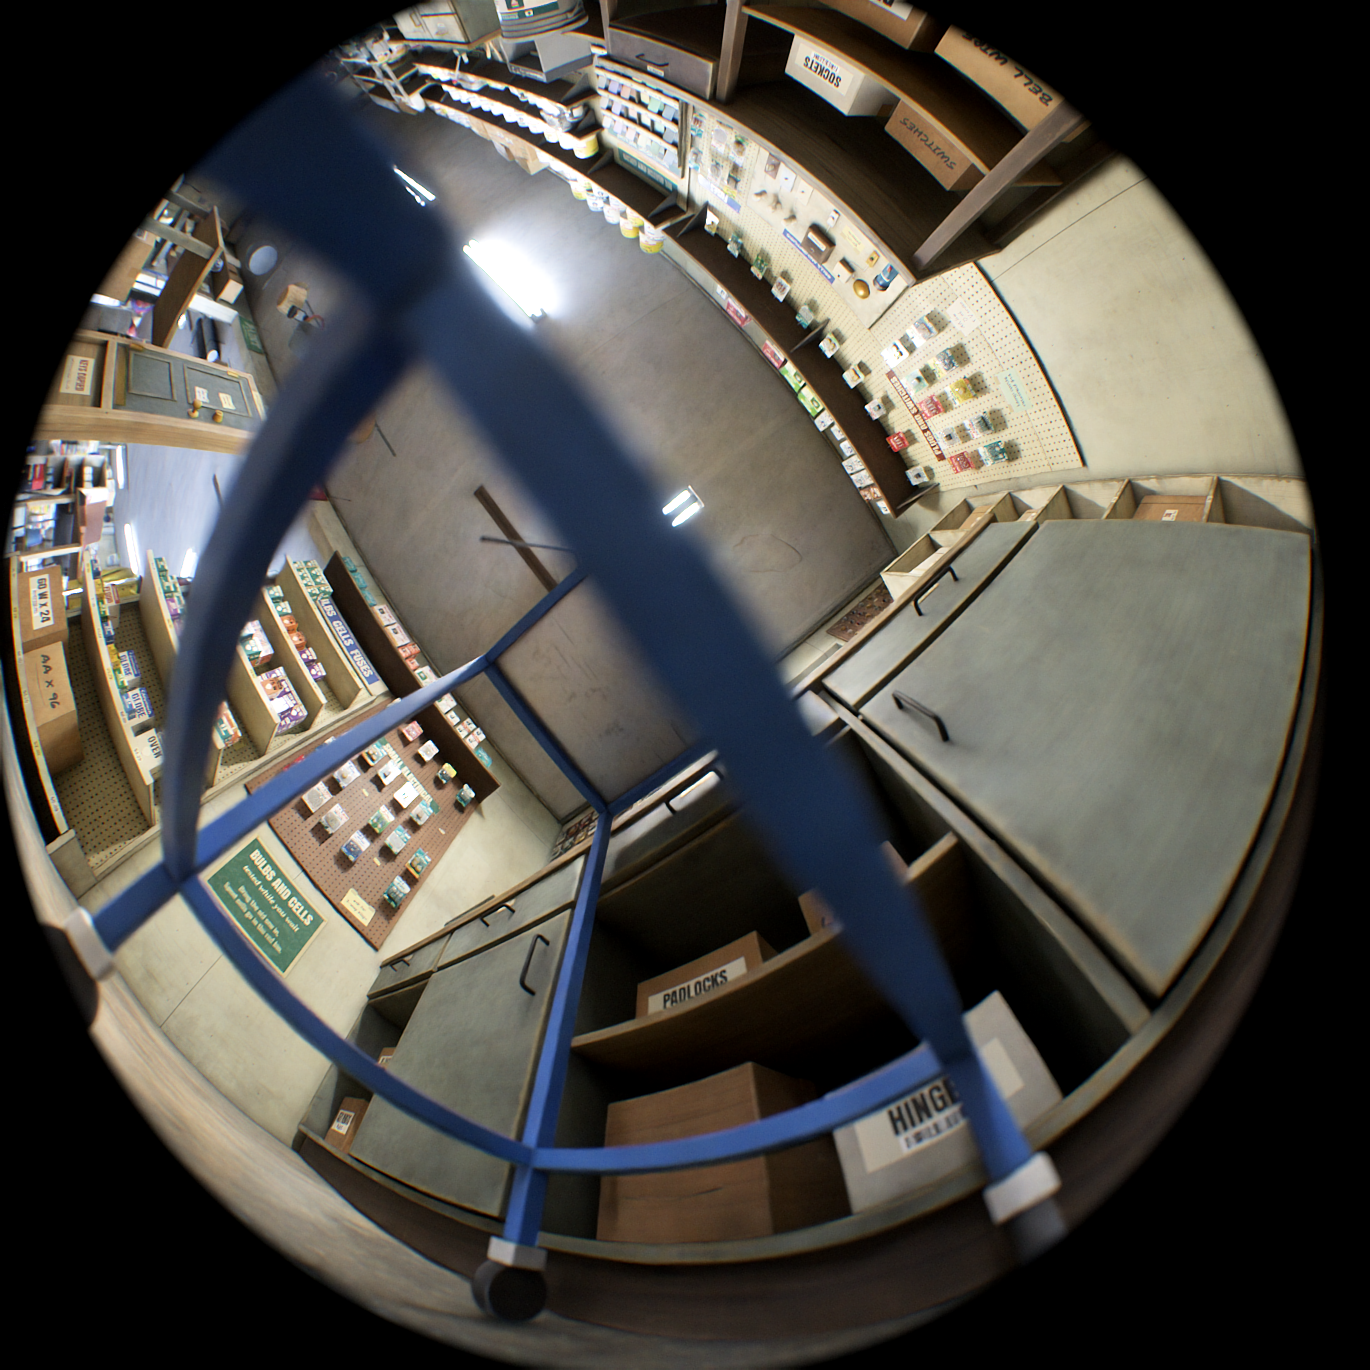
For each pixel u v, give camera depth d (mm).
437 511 2511
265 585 82
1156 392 303
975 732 382
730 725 70
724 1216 159
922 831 509
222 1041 330
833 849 77
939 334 969
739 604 66
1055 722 288
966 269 636
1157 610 212
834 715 653
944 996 98
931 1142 141
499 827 2406
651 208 1441
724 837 674
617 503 62
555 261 2036
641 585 65
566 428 59
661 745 839
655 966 757
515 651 794
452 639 2733
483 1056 434
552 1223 169
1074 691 285
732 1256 90
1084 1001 123
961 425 1218
